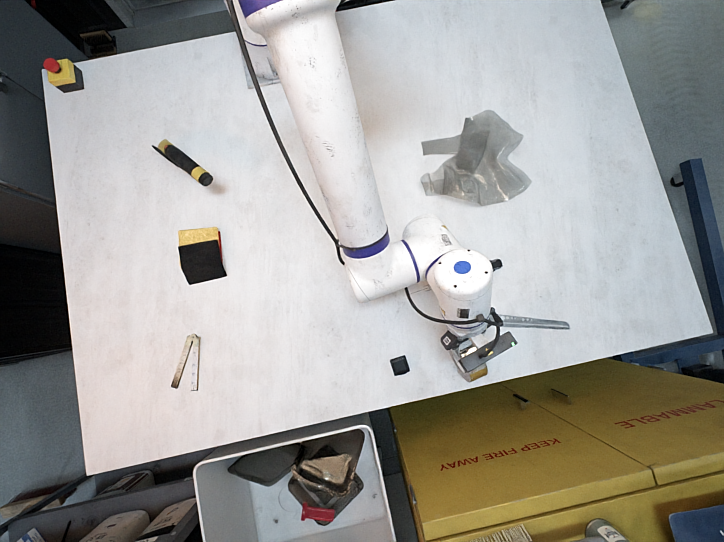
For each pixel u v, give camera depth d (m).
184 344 0.927
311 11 0.364
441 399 1.412
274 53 0.404
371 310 0.939
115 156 0.994
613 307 0.940
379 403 0.908
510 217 0.972
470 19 1.049
